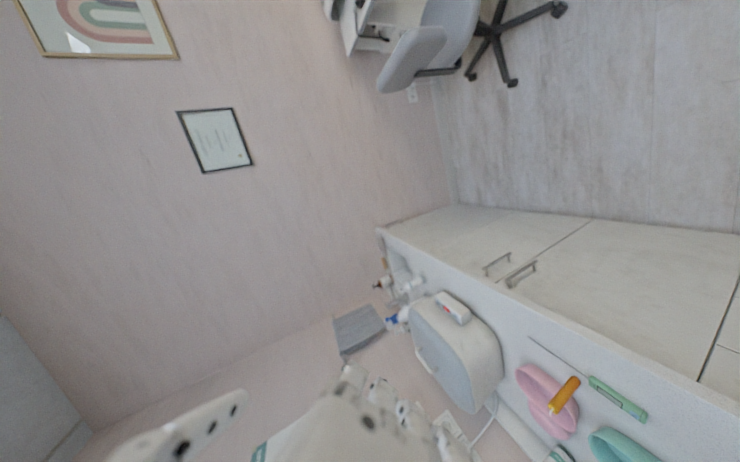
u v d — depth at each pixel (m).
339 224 1.437
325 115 1.333
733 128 0.662
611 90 0.871
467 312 0.697
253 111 1.160
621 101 0.856
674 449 0.345
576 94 0.973
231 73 1.103
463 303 0.784
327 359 1.111
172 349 1.095
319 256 1.395
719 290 0.489
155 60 0.974
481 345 0.631
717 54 0.650
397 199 1.626
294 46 1.221
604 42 0.849
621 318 0.474
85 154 0.905
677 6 0.685
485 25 1.059
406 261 1.508
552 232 0.940
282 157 1.245
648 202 0.872
